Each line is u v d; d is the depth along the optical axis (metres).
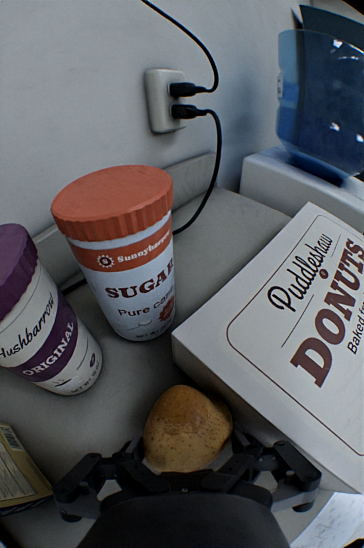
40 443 0.170
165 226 0.146
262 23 0.196
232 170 0.535
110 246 0.131
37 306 0.119
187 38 0.188
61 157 0.225
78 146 0.231
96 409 0.198
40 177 0.221
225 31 0.198
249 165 0.419
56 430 0.182
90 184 0.145
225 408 0.154
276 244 0.224
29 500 0.089
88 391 0.212
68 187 0.149
